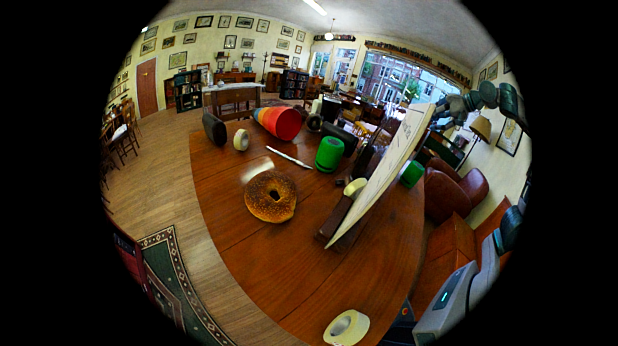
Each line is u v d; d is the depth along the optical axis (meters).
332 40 4.120
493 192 0.395
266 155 0.313
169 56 1.179
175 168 0.889
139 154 0.680
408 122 0.085
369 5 1.322
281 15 2.611
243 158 0.283
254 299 0.083
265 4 1.702
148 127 1.187
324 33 4.141
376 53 3.364
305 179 0.278
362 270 0.141
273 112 0.333
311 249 0.162
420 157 2.028
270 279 0.113
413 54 2.320
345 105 4.783
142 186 0.489
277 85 5.091
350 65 4.199
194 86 1.952
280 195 0.212
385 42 2.843
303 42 4.462
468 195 0.690
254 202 0.176
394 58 3.023
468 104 0.161
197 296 0.226
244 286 0.093
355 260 0.155
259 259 0.131
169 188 0.697
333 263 0.148
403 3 0.721
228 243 0.133
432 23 0.782
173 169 0.867
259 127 0.429
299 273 0.129
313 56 5.147
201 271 0.386
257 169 0.267
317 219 0.206
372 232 0.201
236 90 0.682
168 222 0.488
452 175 1.133
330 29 3.612
